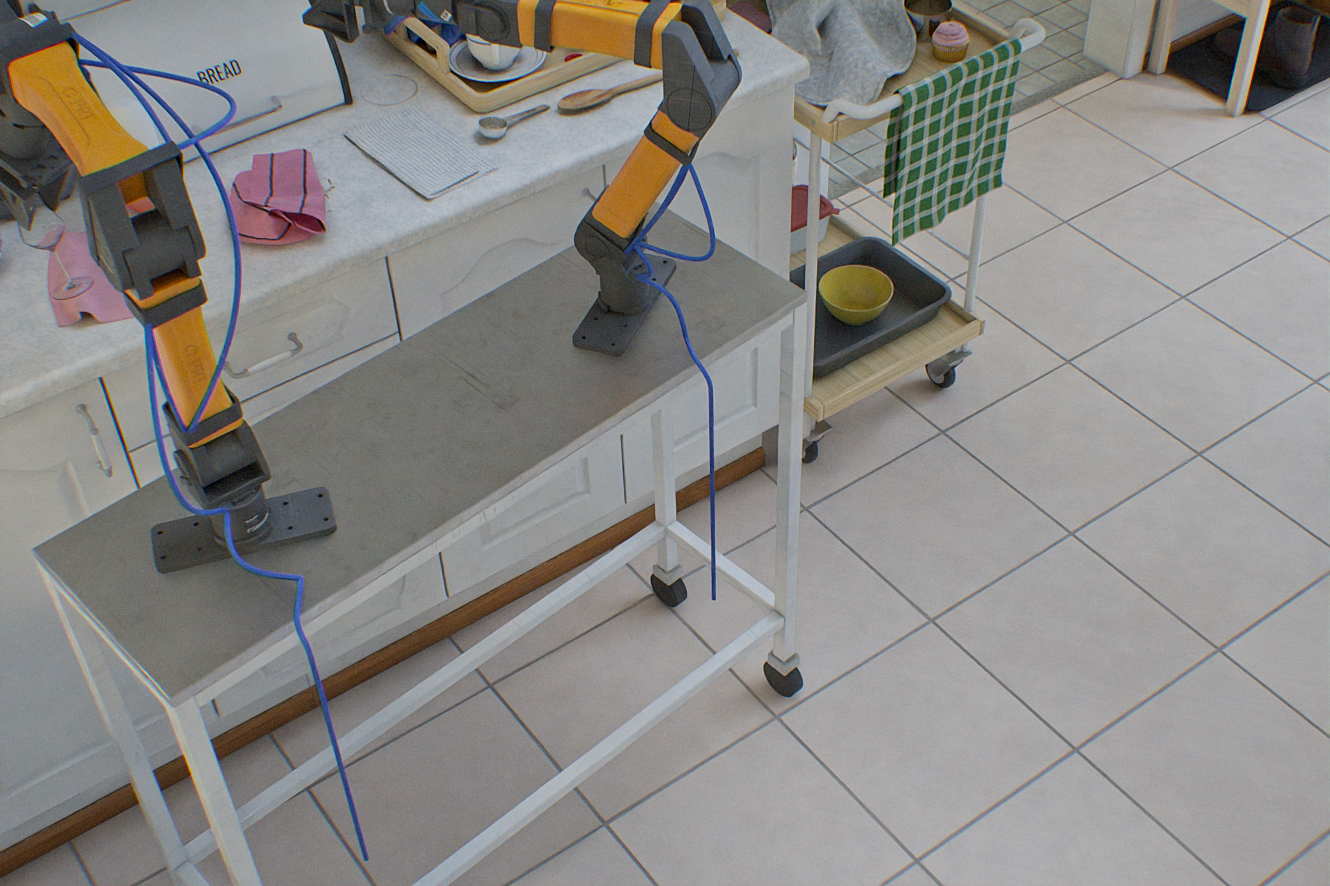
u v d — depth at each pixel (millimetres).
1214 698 2712
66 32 1666
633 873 2499
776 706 2720
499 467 1949
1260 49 4057
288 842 2553
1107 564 2931
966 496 3060
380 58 2492
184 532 1869
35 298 2086
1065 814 2558
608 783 2618
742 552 2971
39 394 1979
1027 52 4192
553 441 1979
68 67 1647
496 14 1886
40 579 2172
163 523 1880
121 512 1909
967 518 3019
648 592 2906
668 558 2796
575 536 2920
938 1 2783
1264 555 2937
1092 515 3018
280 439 1992
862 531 3002
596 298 2176
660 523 2747
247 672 1776
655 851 2527
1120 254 3579
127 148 1597
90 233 1616
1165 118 3960
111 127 1612
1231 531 2981
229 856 1911
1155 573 2912
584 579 2661
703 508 3052
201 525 1877
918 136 2581
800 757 2646
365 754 2670
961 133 2648
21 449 2043
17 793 2360
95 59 2218
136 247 1610
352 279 2207
